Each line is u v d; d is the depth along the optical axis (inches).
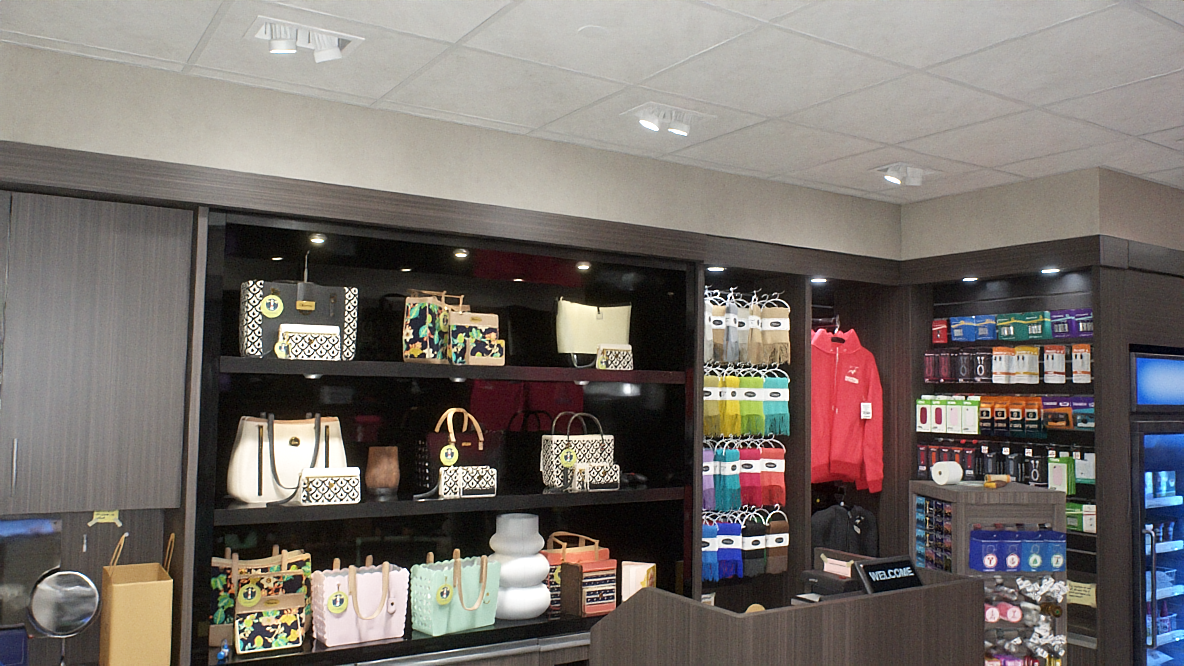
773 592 177.05
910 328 184.65
